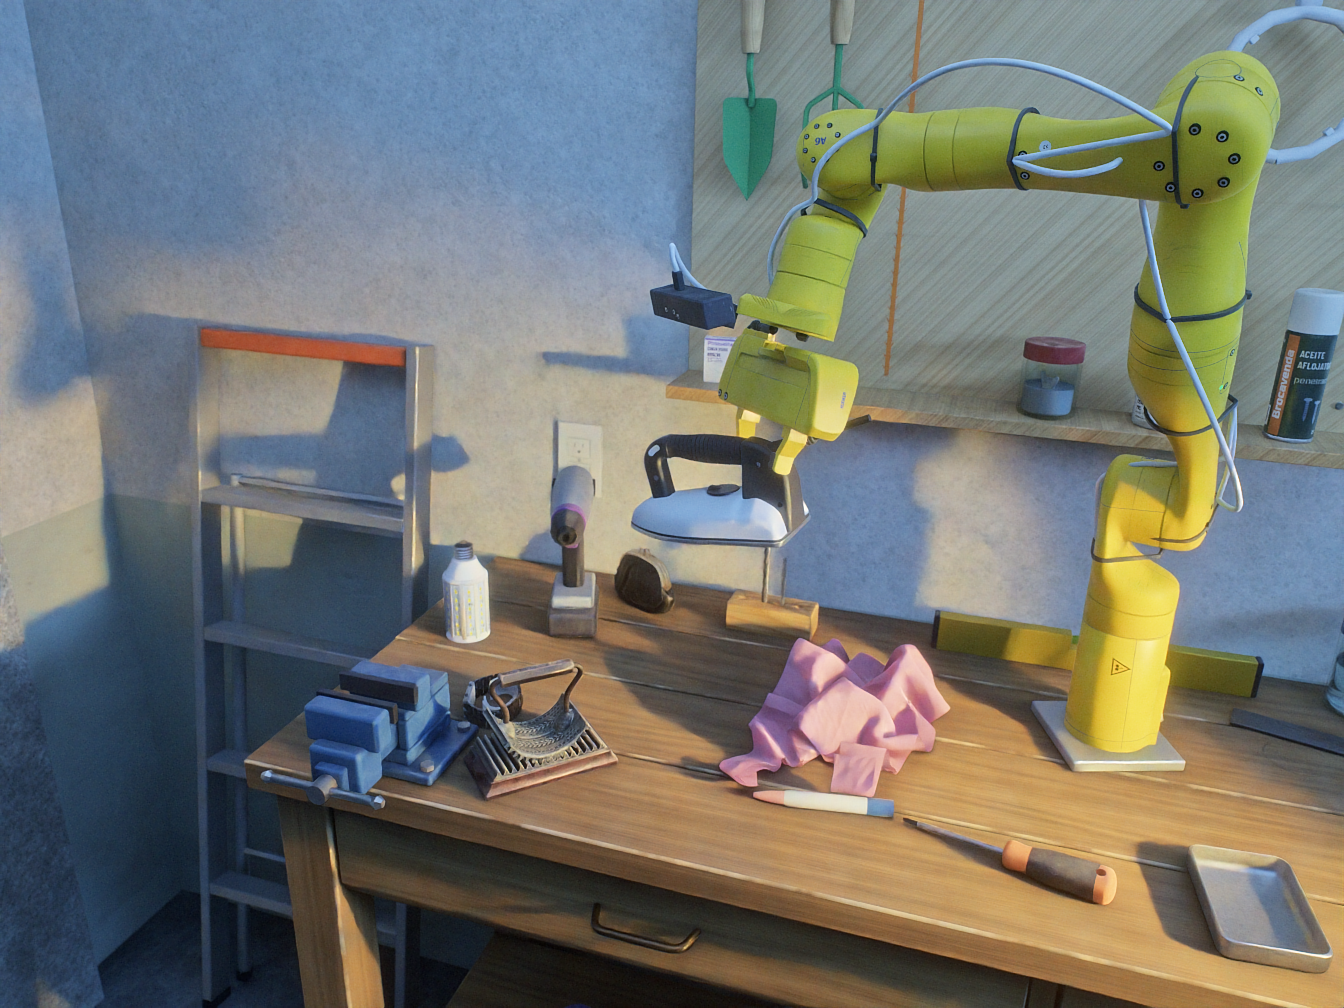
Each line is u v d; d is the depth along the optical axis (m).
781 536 1.007
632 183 1.399
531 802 1.065
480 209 1.478
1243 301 0.892
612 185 1.408
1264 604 1.329
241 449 1.752
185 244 1.650
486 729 1.189
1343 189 1.145
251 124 1.544
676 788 1.093
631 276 1.442
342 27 1.451
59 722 1.830
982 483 1.388
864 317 1.350
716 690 1.282
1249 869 0.988
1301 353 1.146
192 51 1.534
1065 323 1.278
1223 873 0.985
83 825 1.911
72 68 1.606
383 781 1.092
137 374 1.767
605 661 1.344
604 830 1.026
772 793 1.067
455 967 2.005
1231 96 0.757
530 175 1.438
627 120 1.373
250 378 1.698
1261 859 0.984
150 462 1.823
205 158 1.587
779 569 1.521
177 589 1.905
